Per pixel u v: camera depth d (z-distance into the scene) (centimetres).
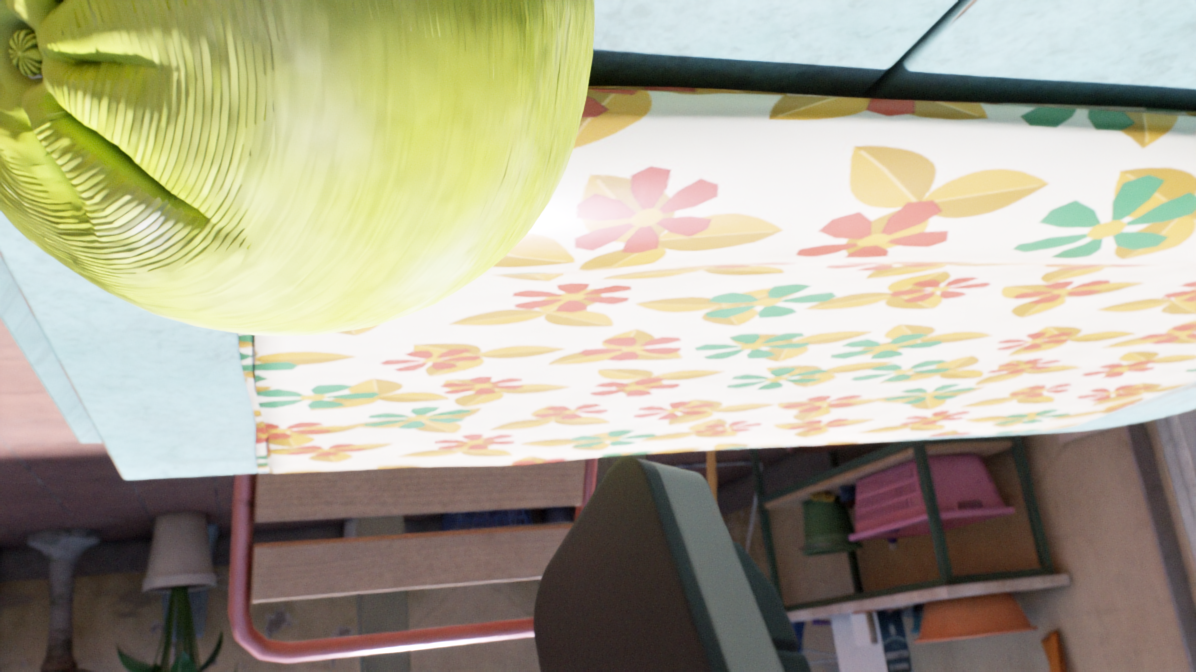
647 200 26.6
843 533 421.5
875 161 27.6
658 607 7.7
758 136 25.9
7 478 369.7
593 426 59.7
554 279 35.5
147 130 10.9
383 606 221.6
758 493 447.0
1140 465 305.5
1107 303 47.9
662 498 8.3
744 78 25.9
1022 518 361.1
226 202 11.5
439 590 568.4
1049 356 56.5
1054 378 62.2
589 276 35.6
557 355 45.7
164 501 441.4
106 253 12.2
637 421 59.9
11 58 11.2
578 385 51.1
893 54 25.7
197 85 10.7
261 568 104.2
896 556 431.0
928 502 336.0
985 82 27.6
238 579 103.9
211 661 464.4
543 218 26.1
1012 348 53.8
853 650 398.6
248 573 104.5
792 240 30.2
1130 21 25.5
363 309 13.8
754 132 25.8
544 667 9.2
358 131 11.4
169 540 463.5
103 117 10.9
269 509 103.7
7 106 11.2
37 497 405.2
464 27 11.8
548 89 13.4
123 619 516.5
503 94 12.5
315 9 10.8
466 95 12.0
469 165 12.5
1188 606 294.2
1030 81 27.8
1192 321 52.9
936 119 27.2
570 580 9.2
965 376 58.8
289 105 11.0
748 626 7.5
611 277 36.1
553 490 116.5
